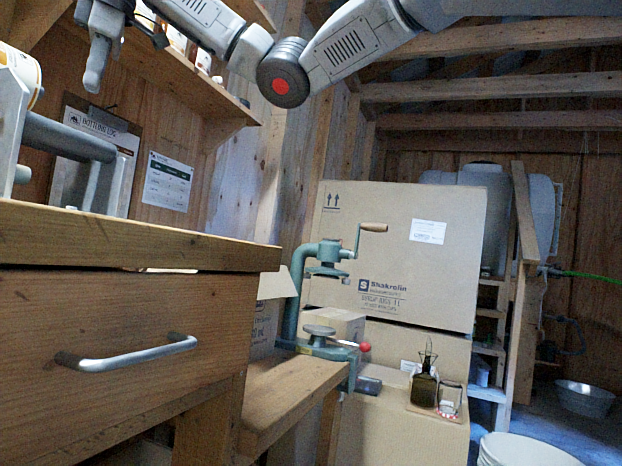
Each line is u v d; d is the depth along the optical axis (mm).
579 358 3477
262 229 1869
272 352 963
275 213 1885
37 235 220
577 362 3480
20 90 412
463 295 1555
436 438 1072
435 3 450
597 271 3492
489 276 2857
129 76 985
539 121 3098
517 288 2151
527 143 3722
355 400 1173
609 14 275
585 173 3535
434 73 3478
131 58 916
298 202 2348
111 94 941
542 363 2821
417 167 4248
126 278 300
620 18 1892
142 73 994
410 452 1095
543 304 3637
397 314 1644
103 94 920
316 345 1020
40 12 679
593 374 3422
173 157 1170
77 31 818
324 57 560
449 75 3423
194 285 381
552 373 3548
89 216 251
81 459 296
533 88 2580
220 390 478
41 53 775
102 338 284
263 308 891
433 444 1073
